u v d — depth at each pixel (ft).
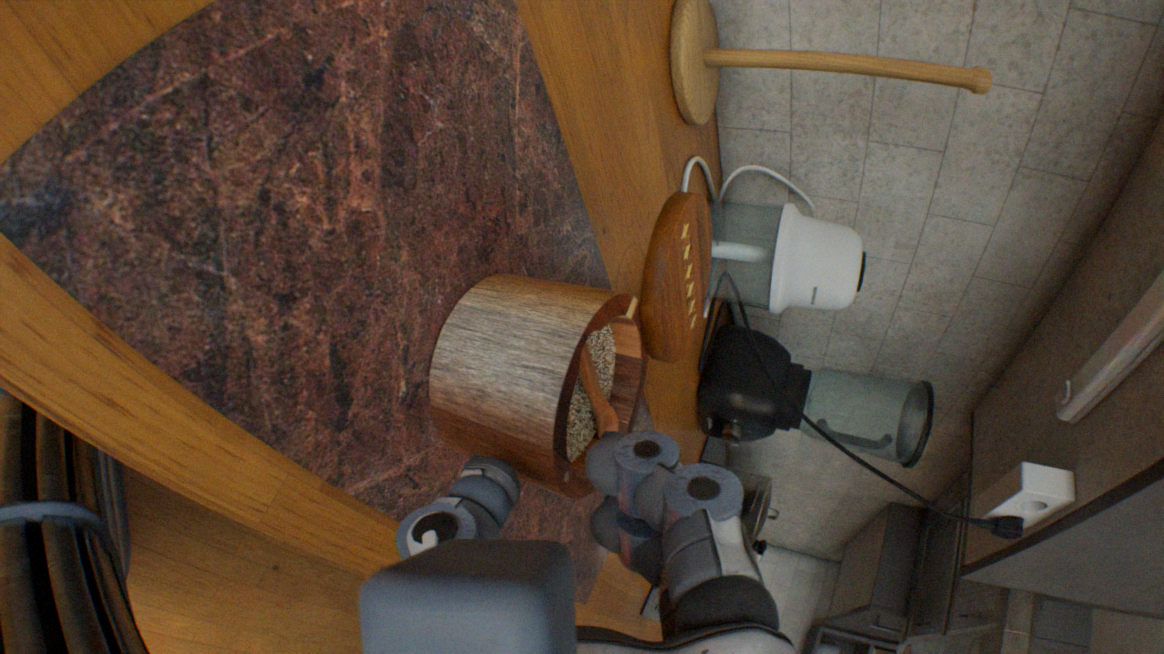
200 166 0.353
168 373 0.359
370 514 0.642
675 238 0.771
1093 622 3.187
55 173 0.238
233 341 0.419
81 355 0.287
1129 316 1.018
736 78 1.740
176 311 0.359
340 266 0.527
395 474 0.667
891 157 1.677
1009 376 2.120
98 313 0.292
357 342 0.571
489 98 0.692
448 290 0.707
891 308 2.307
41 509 0.893
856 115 1.618
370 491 0.626
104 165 0.273
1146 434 0.921
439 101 0.605
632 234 1.324
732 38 1.607
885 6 1.239
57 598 0.703
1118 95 0.968
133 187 0.301
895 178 1.740
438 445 0.747
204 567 2.777
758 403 2.373
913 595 3.437
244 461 0.453
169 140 0.320
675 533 0.391
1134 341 0.986
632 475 0.464
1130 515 0.990
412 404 0.679
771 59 1.359
